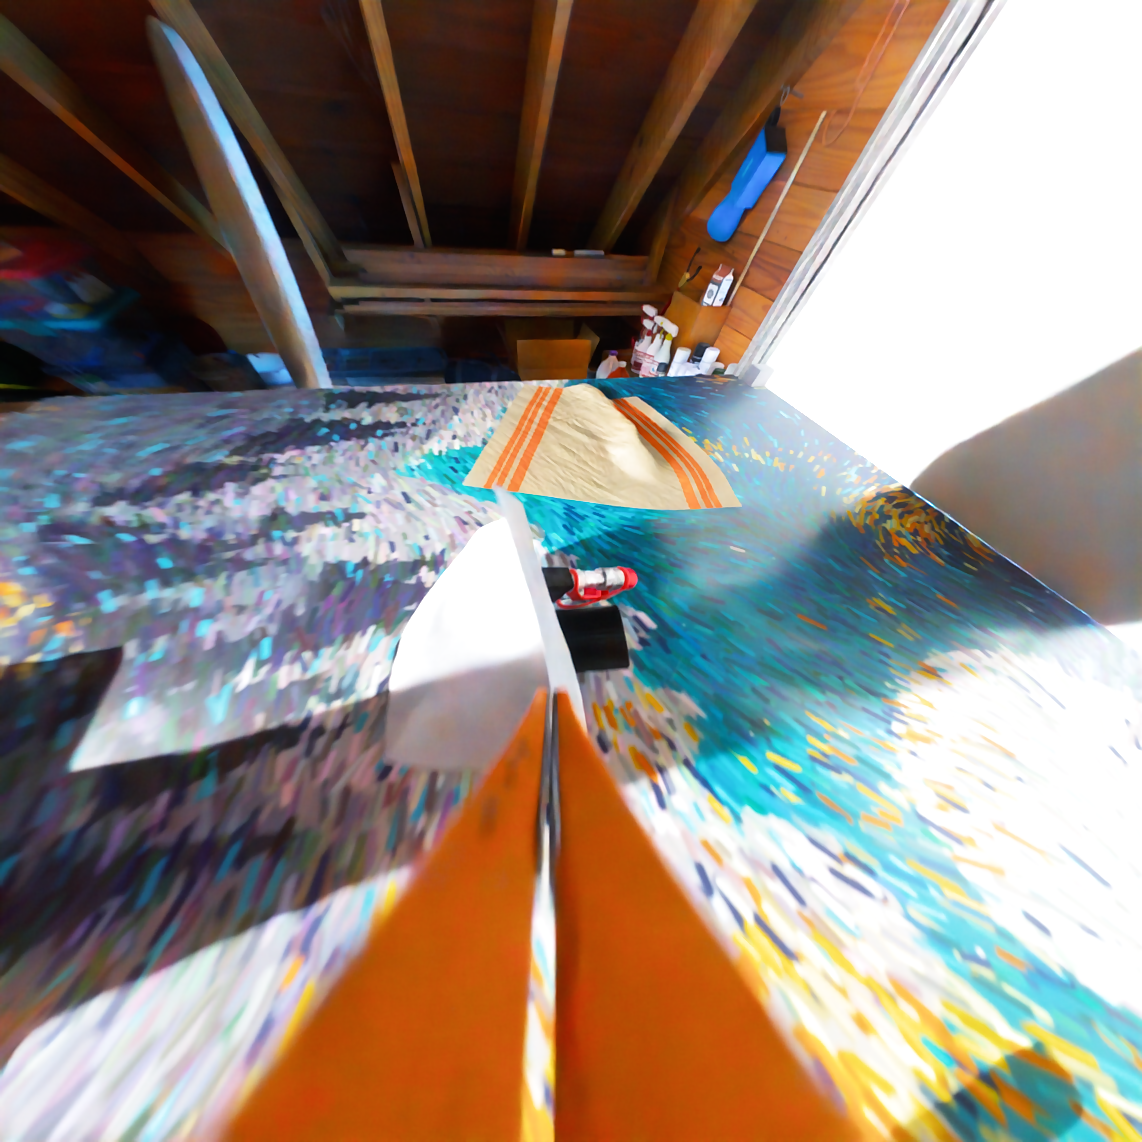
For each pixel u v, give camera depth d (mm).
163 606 283
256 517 350
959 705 280
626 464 442
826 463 491
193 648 264
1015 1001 181
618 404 553
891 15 716
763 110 967
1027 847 223
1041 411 341
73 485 359
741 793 230
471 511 378
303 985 167
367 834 203
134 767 215
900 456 466
